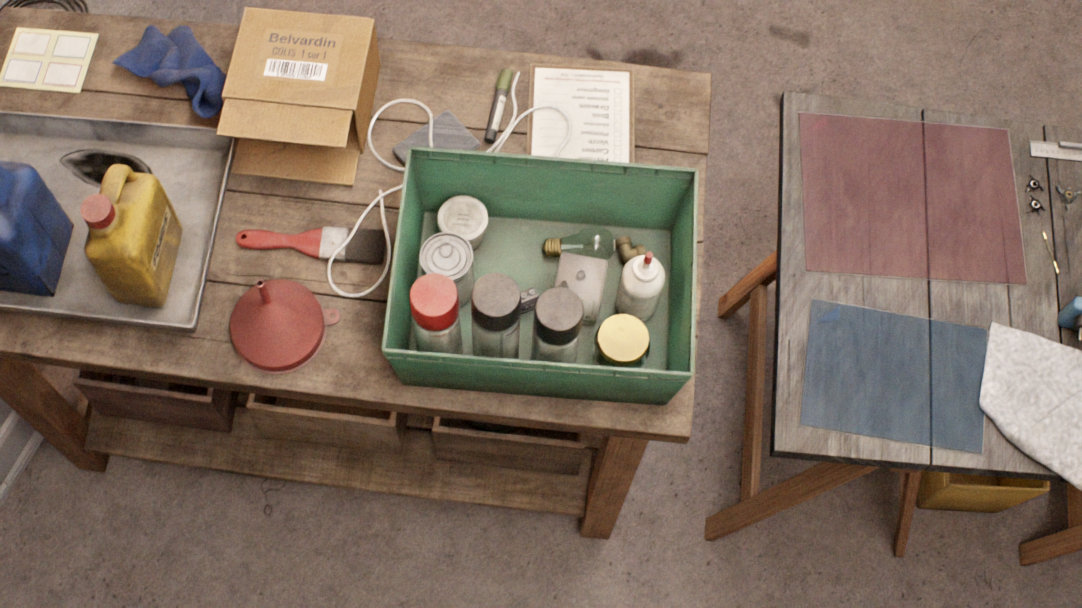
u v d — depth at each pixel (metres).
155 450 2.350
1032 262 1.880
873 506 2.495
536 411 1.738
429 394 1.745
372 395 1.742
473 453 2.287
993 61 2.975
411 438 2.375
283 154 1.894
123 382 2.392
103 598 2.377
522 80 1.969
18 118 1.875
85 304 1.786
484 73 1.973
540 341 1.627
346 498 2.483
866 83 2.935
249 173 1.877
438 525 2.464
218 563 2.417
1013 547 2.459
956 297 1.852
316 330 1.750
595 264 1.729
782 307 1.839
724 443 2.549
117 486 2.478
